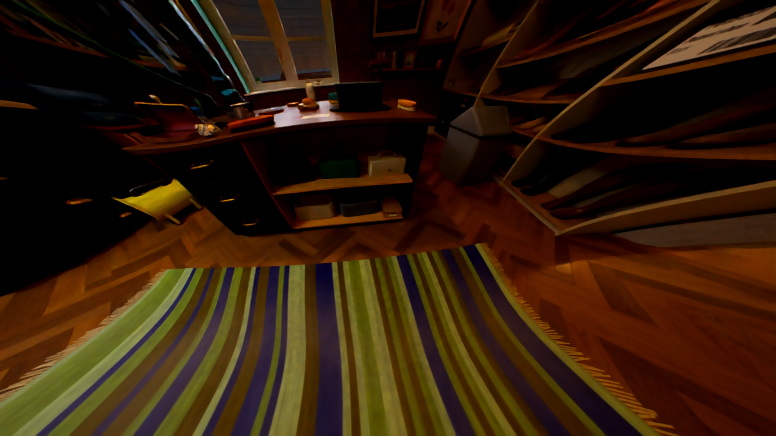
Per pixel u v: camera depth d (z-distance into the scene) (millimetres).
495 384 622
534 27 1262
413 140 822
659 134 852
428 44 1697
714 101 884
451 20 1628
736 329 798
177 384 676
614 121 1008
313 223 1241
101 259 1174
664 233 1016
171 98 1902
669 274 935
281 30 1641
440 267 1032
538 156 1303
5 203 1042
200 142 584
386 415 579
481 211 1368
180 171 700
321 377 643
